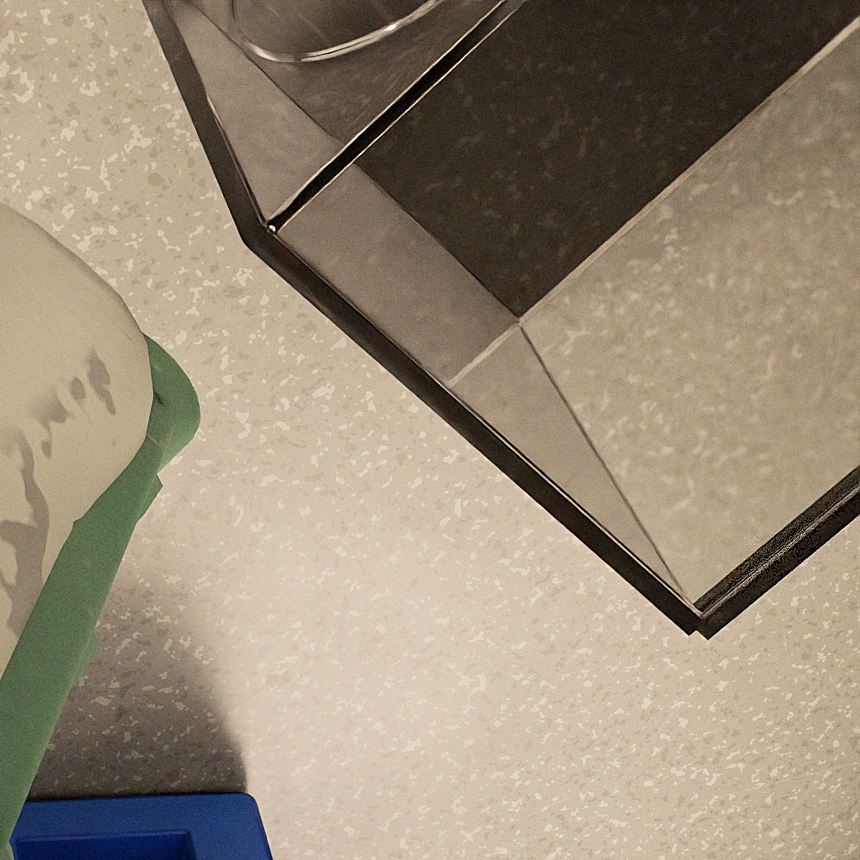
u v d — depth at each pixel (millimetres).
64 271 53
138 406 52
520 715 336
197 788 326
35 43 251
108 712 312
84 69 255
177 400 56
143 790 323
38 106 256
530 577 320
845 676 352
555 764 345
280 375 287
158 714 315
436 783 339
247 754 325
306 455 296
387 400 295
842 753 363
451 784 341
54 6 249
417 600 317
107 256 270
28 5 248
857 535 334
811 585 338
